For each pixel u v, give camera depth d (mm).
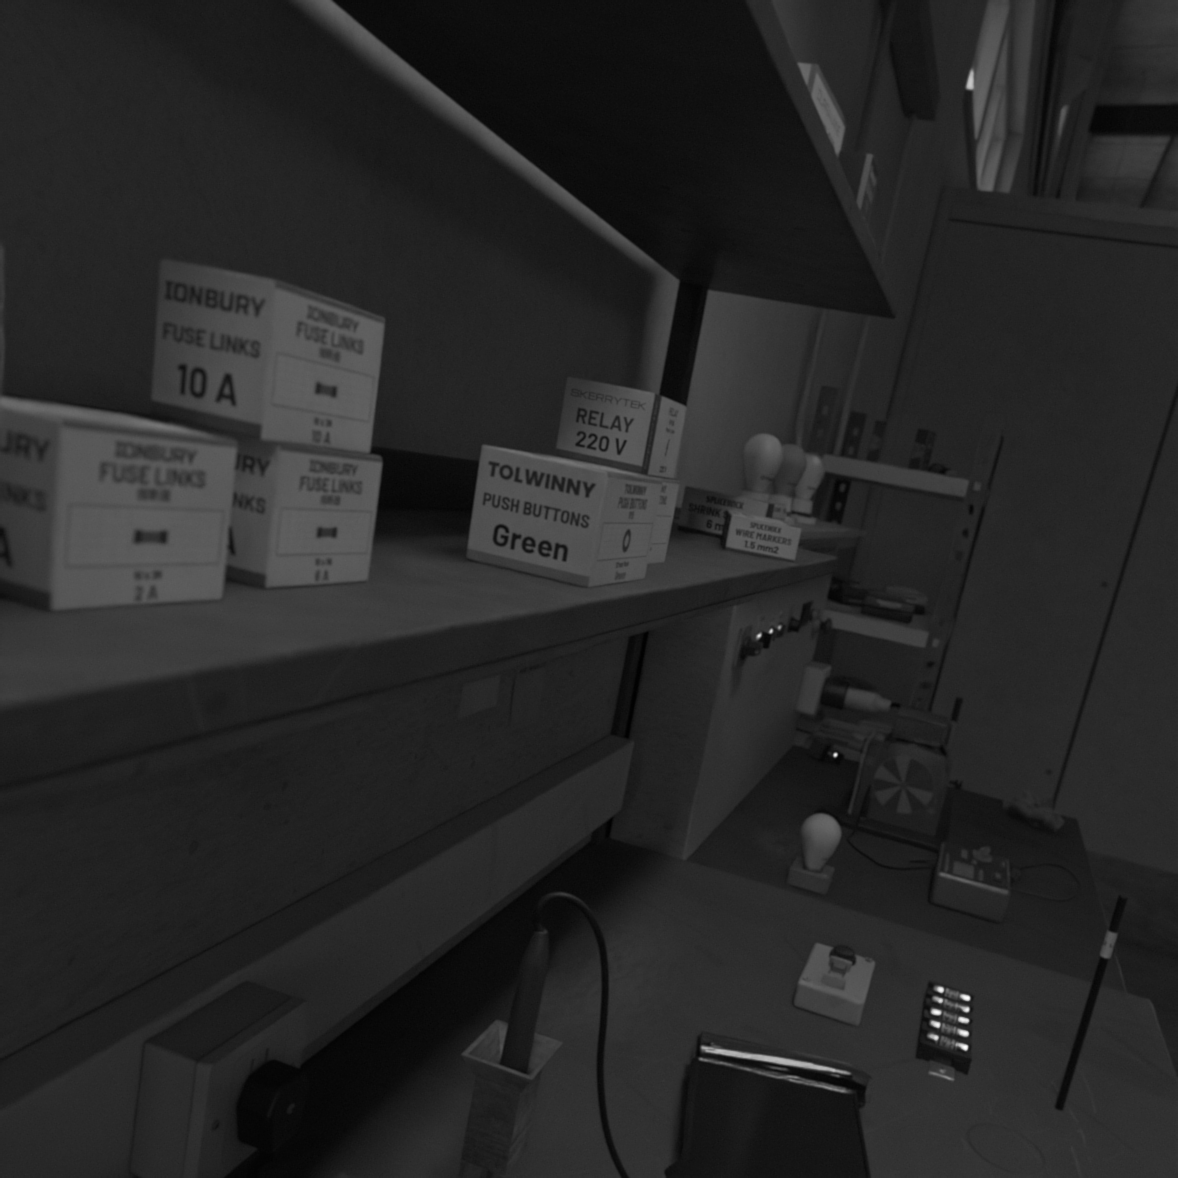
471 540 551
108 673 235
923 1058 1040
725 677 1508
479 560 551
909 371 3758
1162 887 3801
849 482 2867
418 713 869
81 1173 574
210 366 346
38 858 534
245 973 668
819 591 2188
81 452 273
